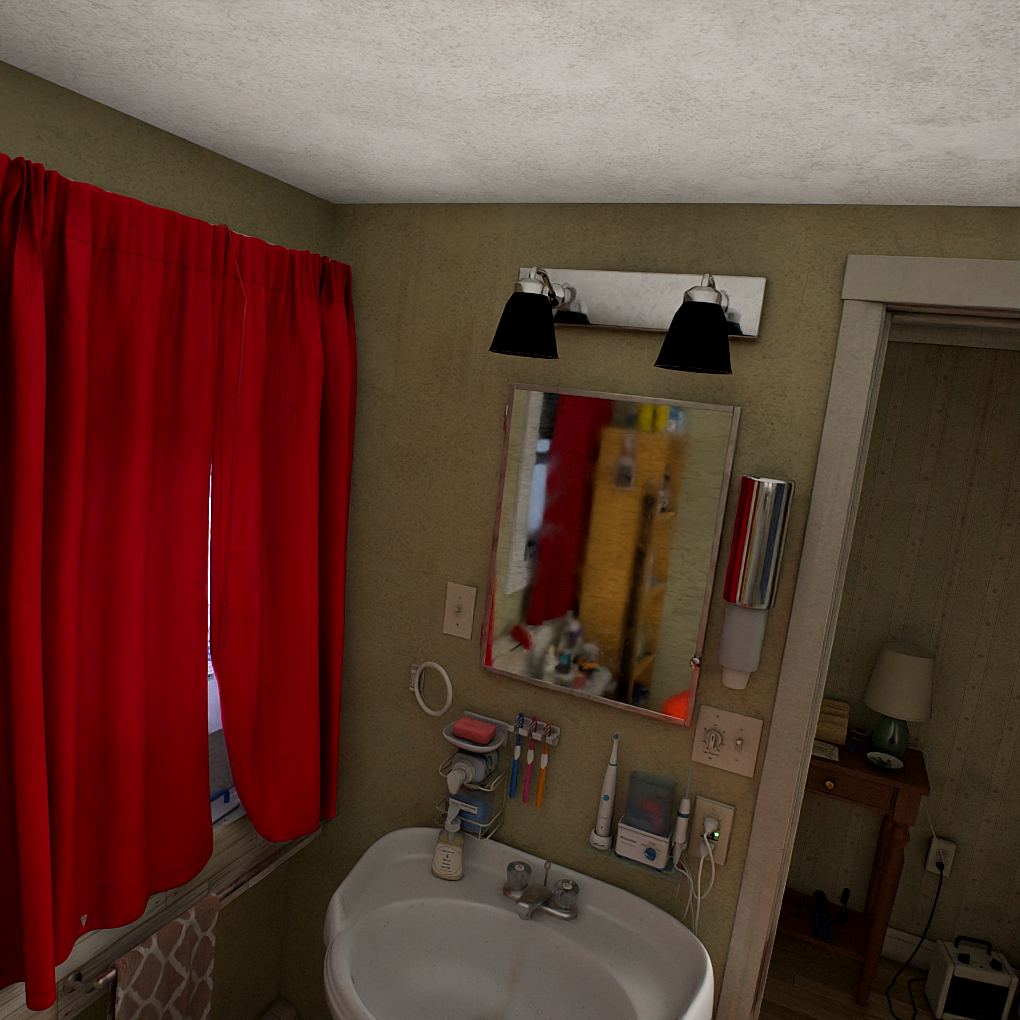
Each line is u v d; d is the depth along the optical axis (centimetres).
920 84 76.7
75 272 101.8
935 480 242.7
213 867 147.2
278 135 118.5
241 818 152.6
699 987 123.4
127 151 116.4
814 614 127.8
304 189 152.3
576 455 141.8
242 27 81.3
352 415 162.9
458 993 140.3
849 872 265.3
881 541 251.2
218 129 118.5
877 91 79.5
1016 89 74.9
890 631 252.6
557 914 143.4
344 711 174.3
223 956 169.7
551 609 147.0
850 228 120.9
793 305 125.7
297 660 150.4
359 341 162.9
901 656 232.9
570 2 69.0
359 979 132.3
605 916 145.3
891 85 77.7
